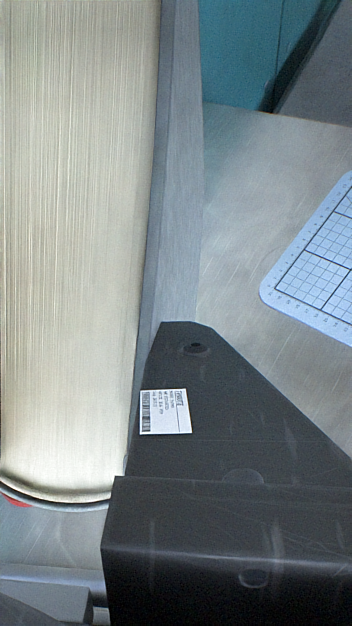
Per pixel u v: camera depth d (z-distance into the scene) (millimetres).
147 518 54
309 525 51
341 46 737
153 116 96
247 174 503
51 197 105
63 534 463
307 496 55
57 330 111
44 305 110
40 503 117
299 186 482
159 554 50
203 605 55
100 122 100
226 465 71
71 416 114
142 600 56
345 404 417
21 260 109
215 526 52
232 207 498
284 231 474
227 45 601
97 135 100
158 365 100
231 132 522
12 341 114
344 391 420
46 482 119
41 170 105
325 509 52
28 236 108
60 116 102
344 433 411
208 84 605
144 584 54
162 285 113
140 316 102
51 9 98
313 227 463
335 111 712
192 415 83
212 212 504
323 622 52
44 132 103
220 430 78
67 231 106
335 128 486
